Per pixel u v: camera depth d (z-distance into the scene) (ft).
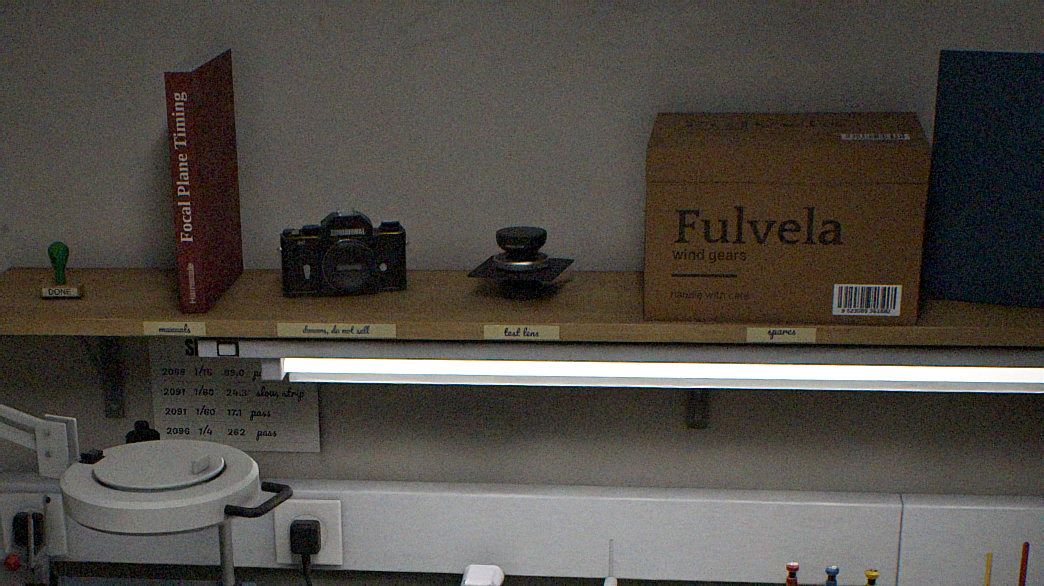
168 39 7.246
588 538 7.579
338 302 6.985
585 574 7.640
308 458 7.809
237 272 7.354
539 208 7.262
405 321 6.709
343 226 6.949
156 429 7.855
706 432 7.492
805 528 7.416
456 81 7.130
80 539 7.950
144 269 7.573
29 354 7.835
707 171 6.370
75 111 7.412
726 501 7.429
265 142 7.337
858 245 6.368
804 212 6.361
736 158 6.336
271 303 7.005
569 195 7.224
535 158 7.192
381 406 7.671
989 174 6.495
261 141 7.338
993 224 6.547
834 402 7.363
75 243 7.619
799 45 6.883
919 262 6.349
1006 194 6.491
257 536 7.812
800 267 6.433
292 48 7.183
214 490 5.992
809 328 6.479
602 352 6.681
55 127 7.450
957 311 6.580
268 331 6.801
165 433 7.856
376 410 7.681
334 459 7.792
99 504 5.950
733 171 6.354
